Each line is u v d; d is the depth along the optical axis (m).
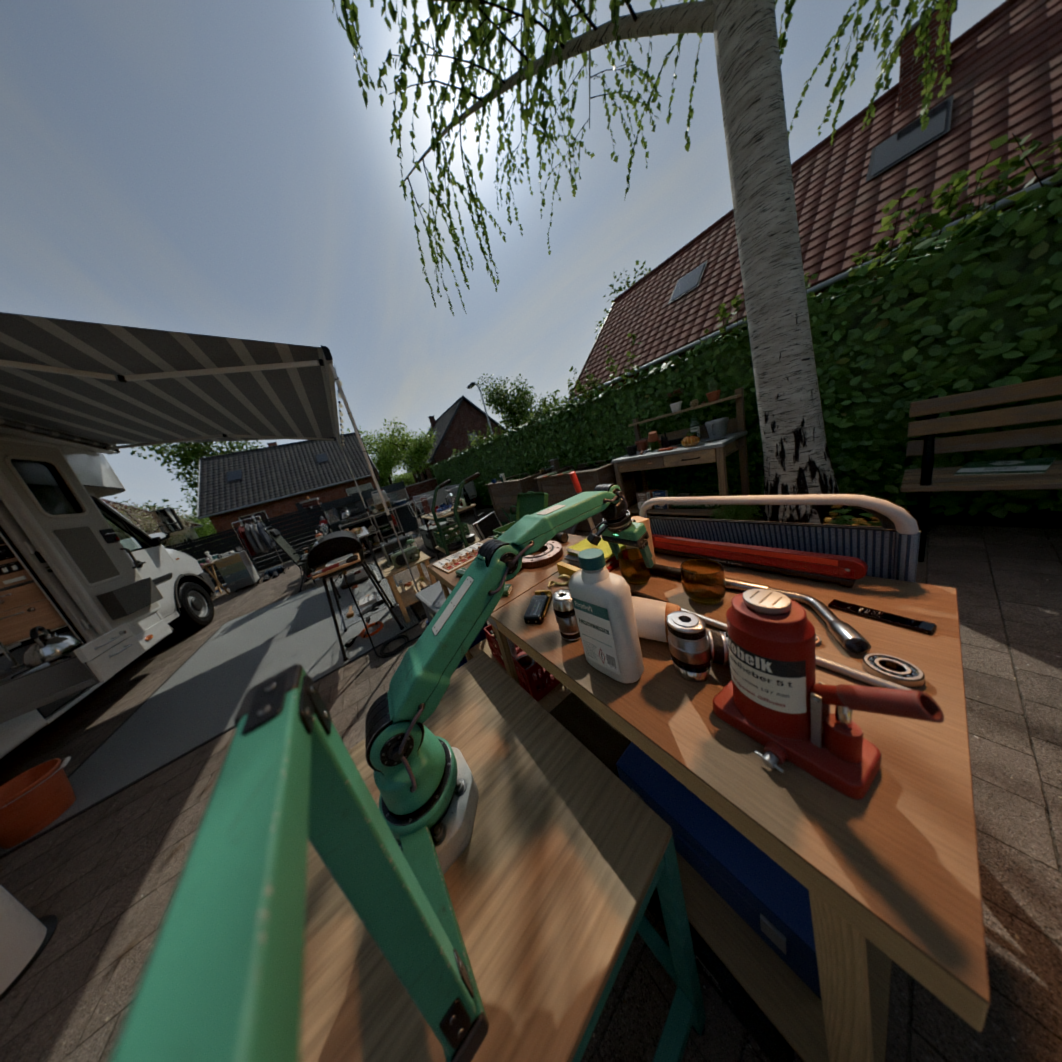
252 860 0.084
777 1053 0.448
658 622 0.485
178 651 3.189
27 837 1.303
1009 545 1.381
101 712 2.297
